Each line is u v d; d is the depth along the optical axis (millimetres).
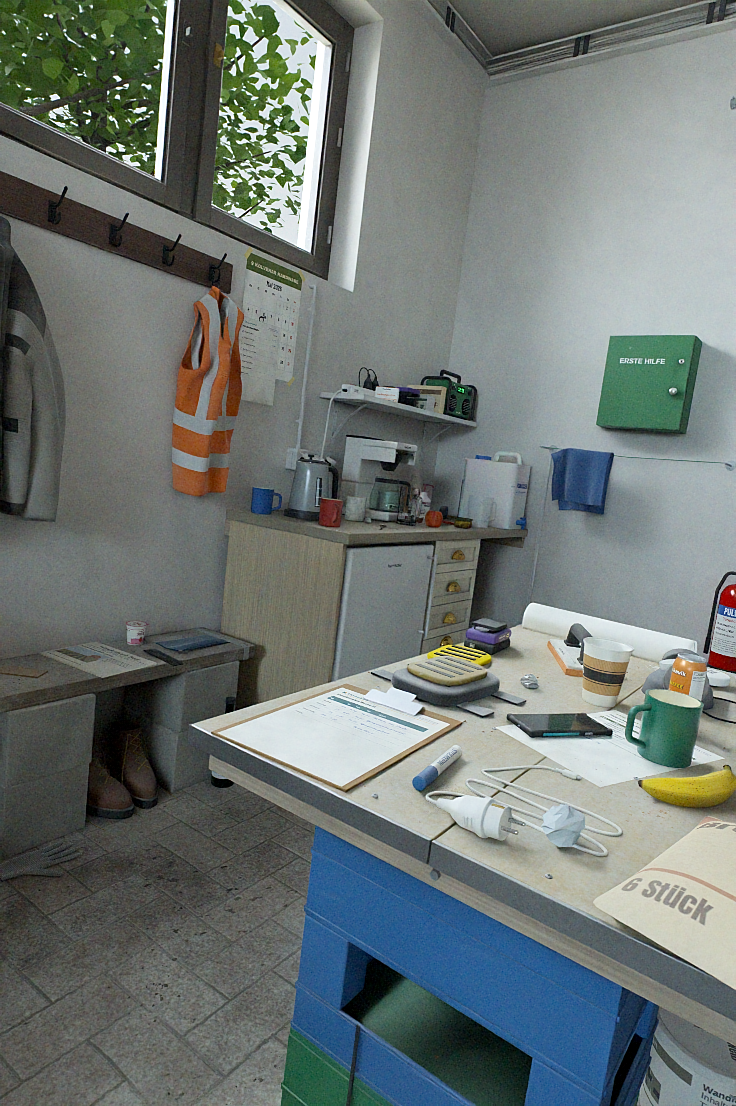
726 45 2911
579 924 648
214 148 2459
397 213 3154
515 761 978
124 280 2125
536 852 744
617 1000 680
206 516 2551
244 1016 1388
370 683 1244
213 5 2358
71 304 2004
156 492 2355
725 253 2941
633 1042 964
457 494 3737
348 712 1078
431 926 804
